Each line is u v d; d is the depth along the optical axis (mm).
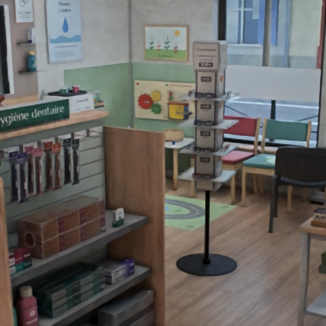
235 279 4353
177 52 6535
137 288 3341
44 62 5814
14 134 2709
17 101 5595
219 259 4666
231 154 6111
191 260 4649
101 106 6513
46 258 2720
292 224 5450
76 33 6087
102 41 6445
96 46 6380
